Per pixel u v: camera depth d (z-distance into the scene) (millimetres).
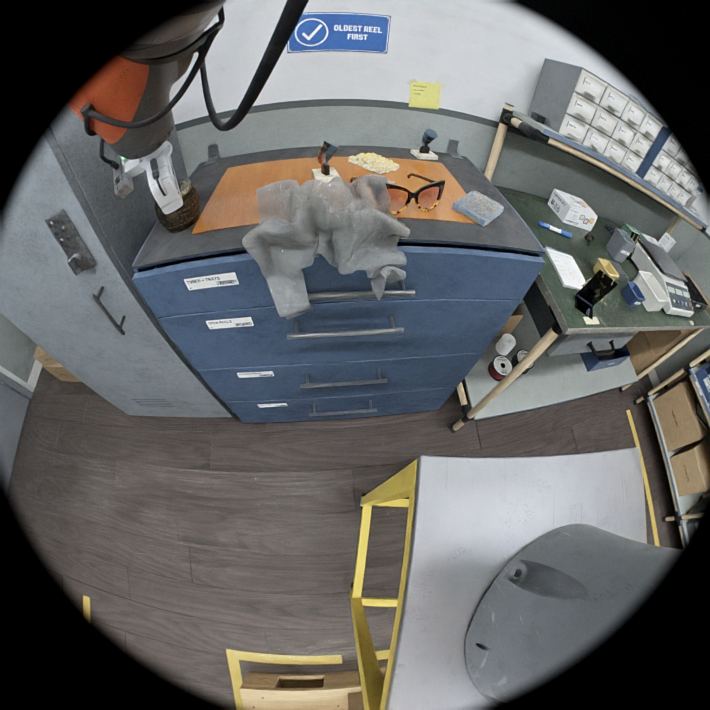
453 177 629
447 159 704
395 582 913
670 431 1014
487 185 634
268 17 338
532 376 1212
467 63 473
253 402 977
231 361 729
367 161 605
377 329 609
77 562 698
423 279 545
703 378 795
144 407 1041
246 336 643
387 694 143
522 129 523
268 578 888
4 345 884
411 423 1287
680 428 937
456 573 216
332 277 519
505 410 1122
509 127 647
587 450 1212
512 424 1296
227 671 592
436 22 372
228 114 567
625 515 228
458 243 495
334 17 362
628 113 365
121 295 492
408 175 588
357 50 453
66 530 767
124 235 440
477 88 543
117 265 433
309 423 1262
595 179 758
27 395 1060
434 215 515
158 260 427
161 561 837
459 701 127
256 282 504
